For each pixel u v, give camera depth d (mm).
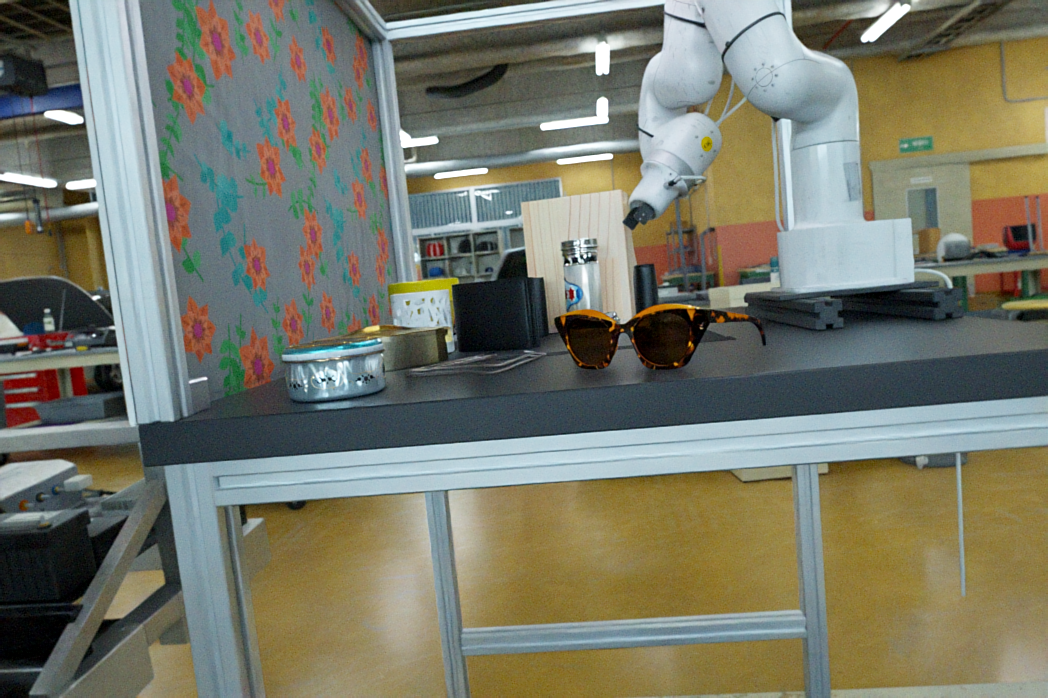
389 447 533
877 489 2684
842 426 514
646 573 2138
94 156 530
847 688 1470
